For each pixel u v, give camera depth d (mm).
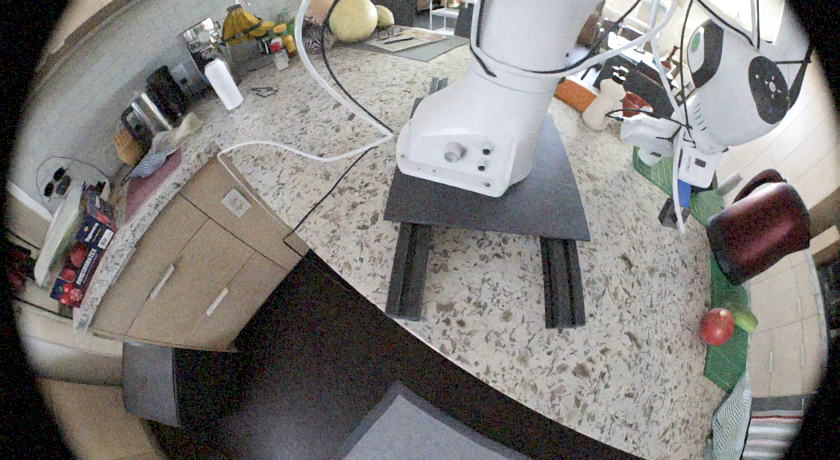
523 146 260
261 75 651
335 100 510
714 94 115
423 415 874
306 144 429
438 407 898
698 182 196
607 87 379
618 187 388
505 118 237
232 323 858
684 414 168
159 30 342
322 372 958
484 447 786
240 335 1003
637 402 199
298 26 152
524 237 331
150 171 399
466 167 311
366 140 429
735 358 184
